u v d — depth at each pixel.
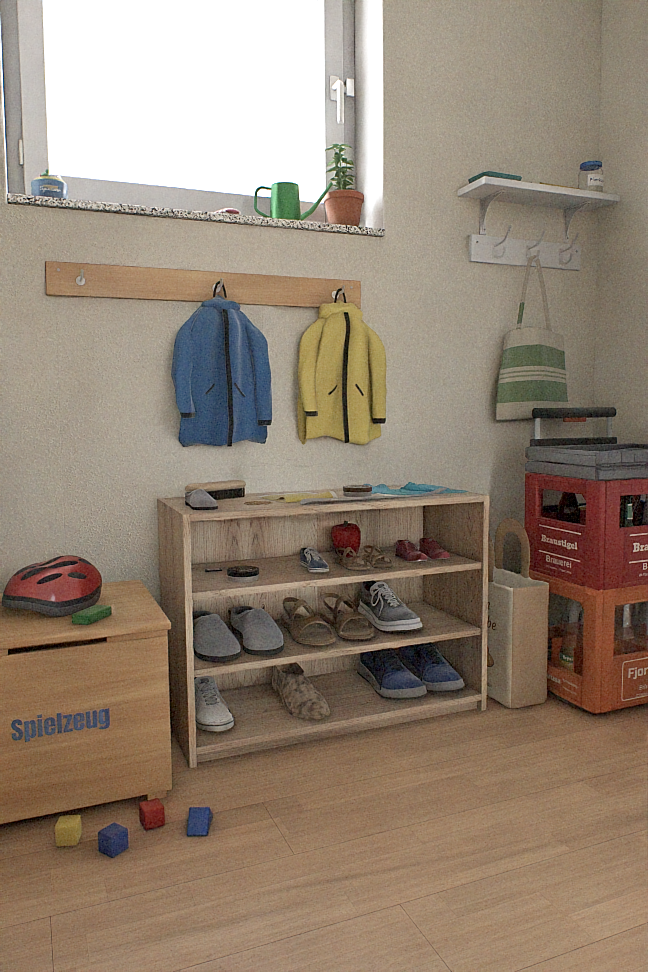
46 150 1.879
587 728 1.823
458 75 2.146
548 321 2.276
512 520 2.099
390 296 2.119
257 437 1.945
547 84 2.268
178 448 1.919
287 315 2.004
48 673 1.397
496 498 2.319
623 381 2.313
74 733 1.425
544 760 1.660
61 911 1.170
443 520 2.073
